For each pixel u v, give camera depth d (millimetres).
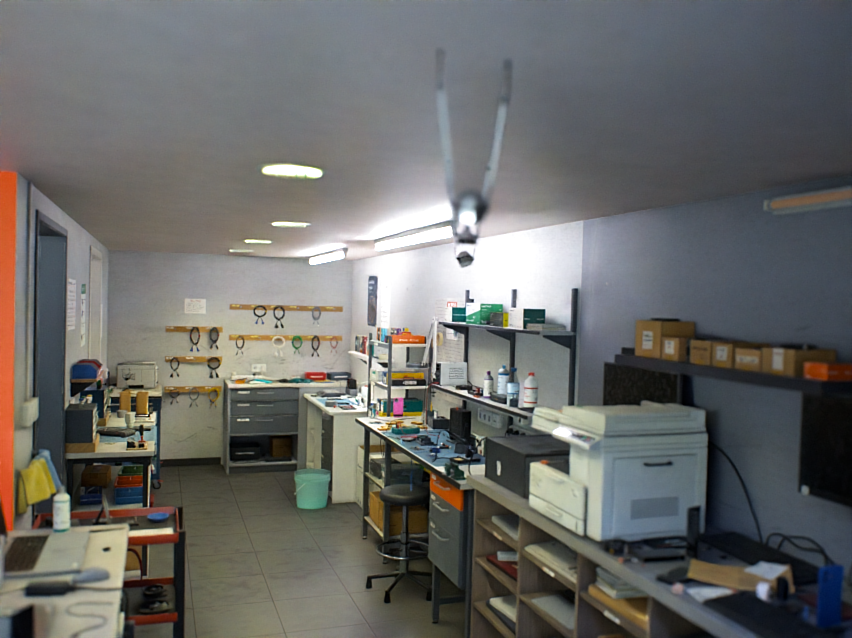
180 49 1319
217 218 4218
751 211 2741
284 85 1531
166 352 7823
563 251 4026
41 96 1657
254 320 8105
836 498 2252
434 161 2327
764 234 2679
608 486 2619
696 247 3023
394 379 5829
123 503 4412
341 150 2192
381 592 4636
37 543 2581
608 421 2615
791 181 2497
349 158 2314
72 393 4523
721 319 2880
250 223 4461
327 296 8355
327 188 2959
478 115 1738
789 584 2262
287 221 4288
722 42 1211
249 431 7634
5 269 2729
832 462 2270
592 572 2772
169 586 3382
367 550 5411
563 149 2093
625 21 1135
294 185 2902
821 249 2444
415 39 1241
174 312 7837
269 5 1110
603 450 2608
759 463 2683
